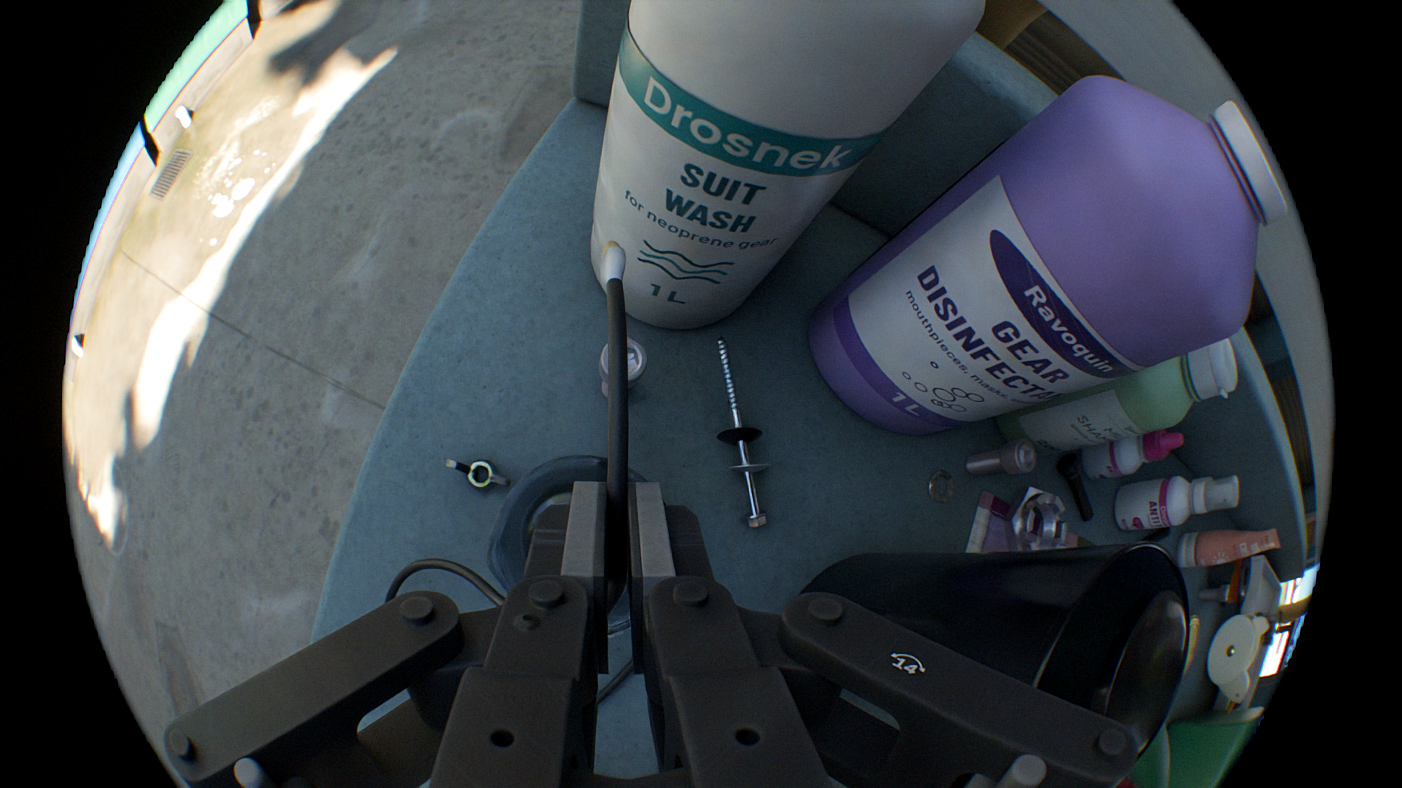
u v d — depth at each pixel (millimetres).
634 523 97
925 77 100
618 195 175
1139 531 328
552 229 258
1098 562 106
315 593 882
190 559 788
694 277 201
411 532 219
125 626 627
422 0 1172
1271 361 324
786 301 280
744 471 247
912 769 58
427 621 64
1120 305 115
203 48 643
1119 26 102
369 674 52
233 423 884
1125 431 217
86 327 674
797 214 162
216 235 917
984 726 50
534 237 255
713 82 106
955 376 196
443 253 1070
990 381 185
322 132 1035
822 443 271
